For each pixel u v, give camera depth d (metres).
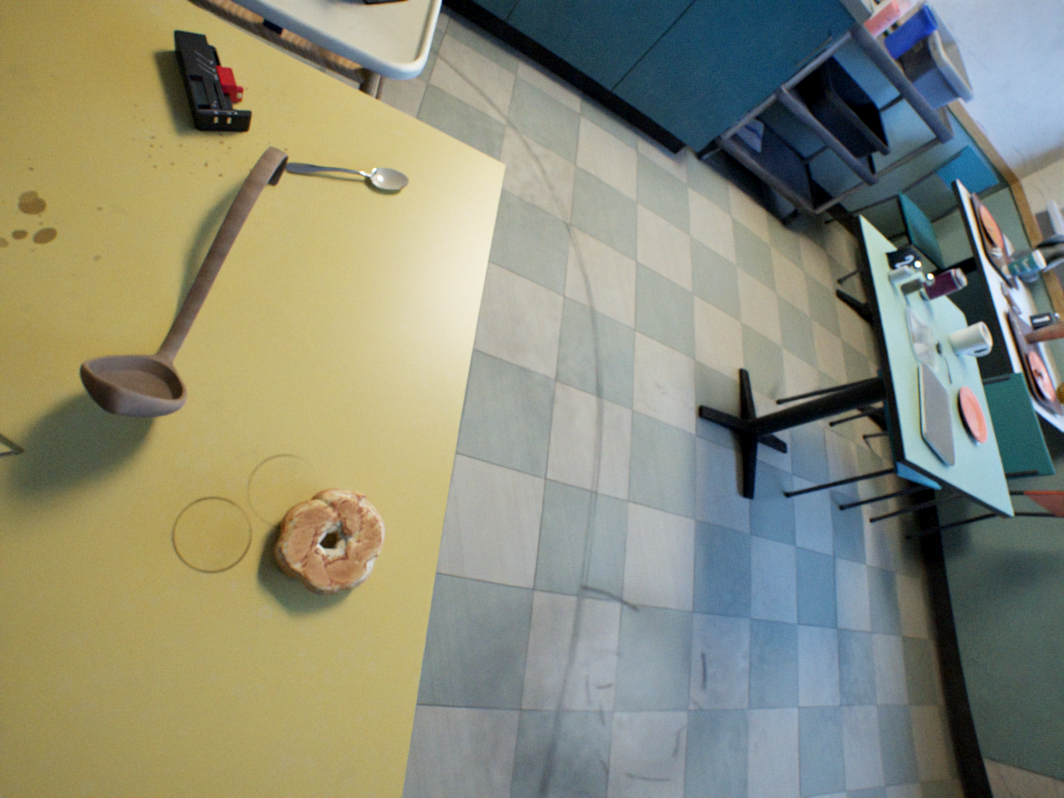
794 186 2.651
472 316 0.616
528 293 1.669
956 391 1.484
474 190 0.670
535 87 1.990
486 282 1.595
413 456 0.534
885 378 1.248
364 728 0.439
